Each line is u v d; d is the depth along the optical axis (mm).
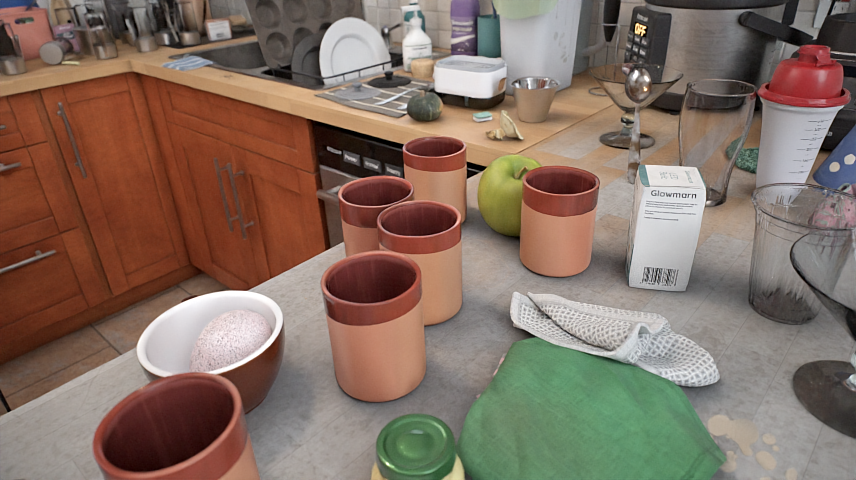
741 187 823
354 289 504
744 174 863
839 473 403
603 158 943
